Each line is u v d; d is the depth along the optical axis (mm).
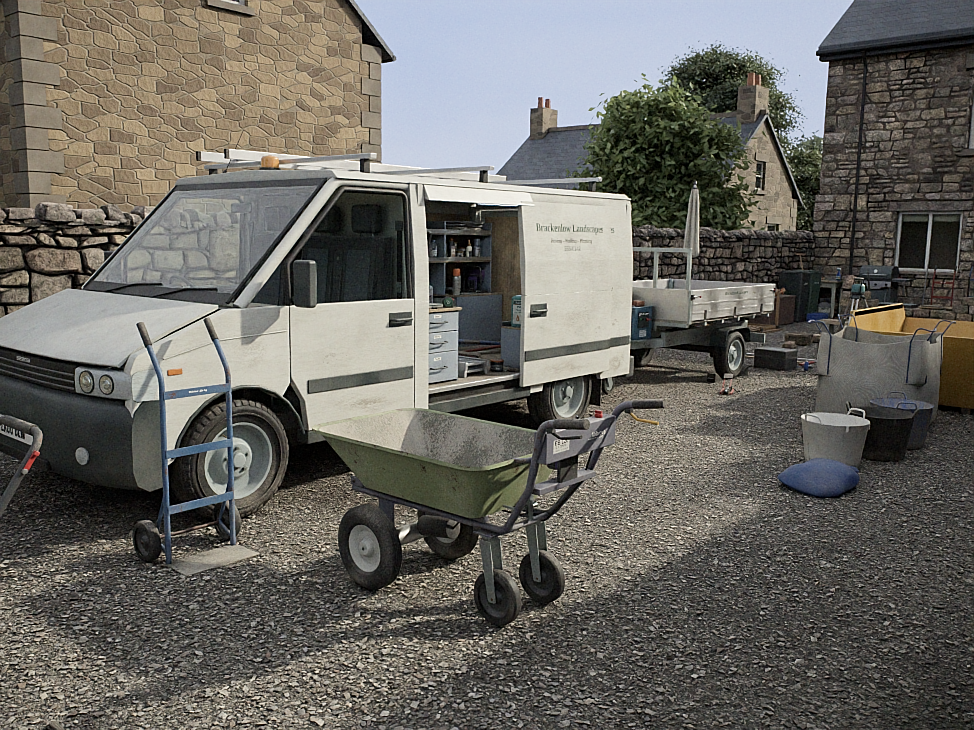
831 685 3141
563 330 6798
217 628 3516
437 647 3376
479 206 8532
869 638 3516
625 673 3201
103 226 7147
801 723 2889
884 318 9252
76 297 5433
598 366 7225
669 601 3837
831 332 12218
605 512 5078
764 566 4272
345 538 3959
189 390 4138
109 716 2867
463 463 4167
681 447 6682
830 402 7497
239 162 6300
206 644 3374
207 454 4628
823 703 3015
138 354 4251
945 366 8038
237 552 4326
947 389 8144
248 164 6090
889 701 3035
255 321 4721
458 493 3492
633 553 4420
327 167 6495
